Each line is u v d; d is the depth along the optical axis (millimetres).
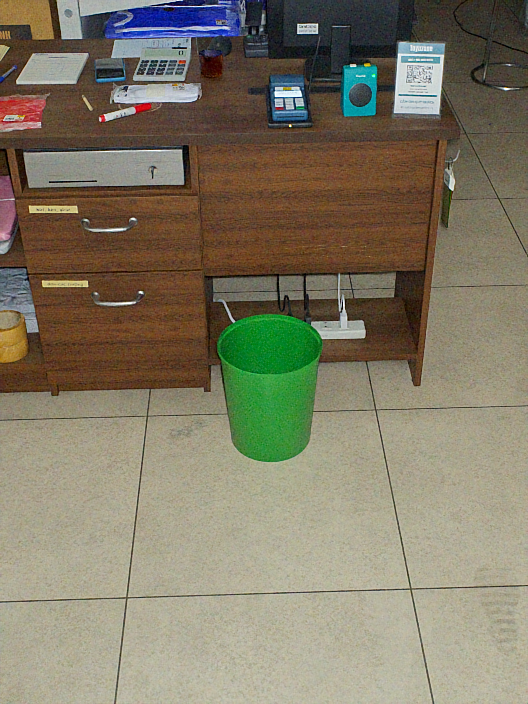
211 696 1802
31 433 2427
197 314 2368
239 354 2359
